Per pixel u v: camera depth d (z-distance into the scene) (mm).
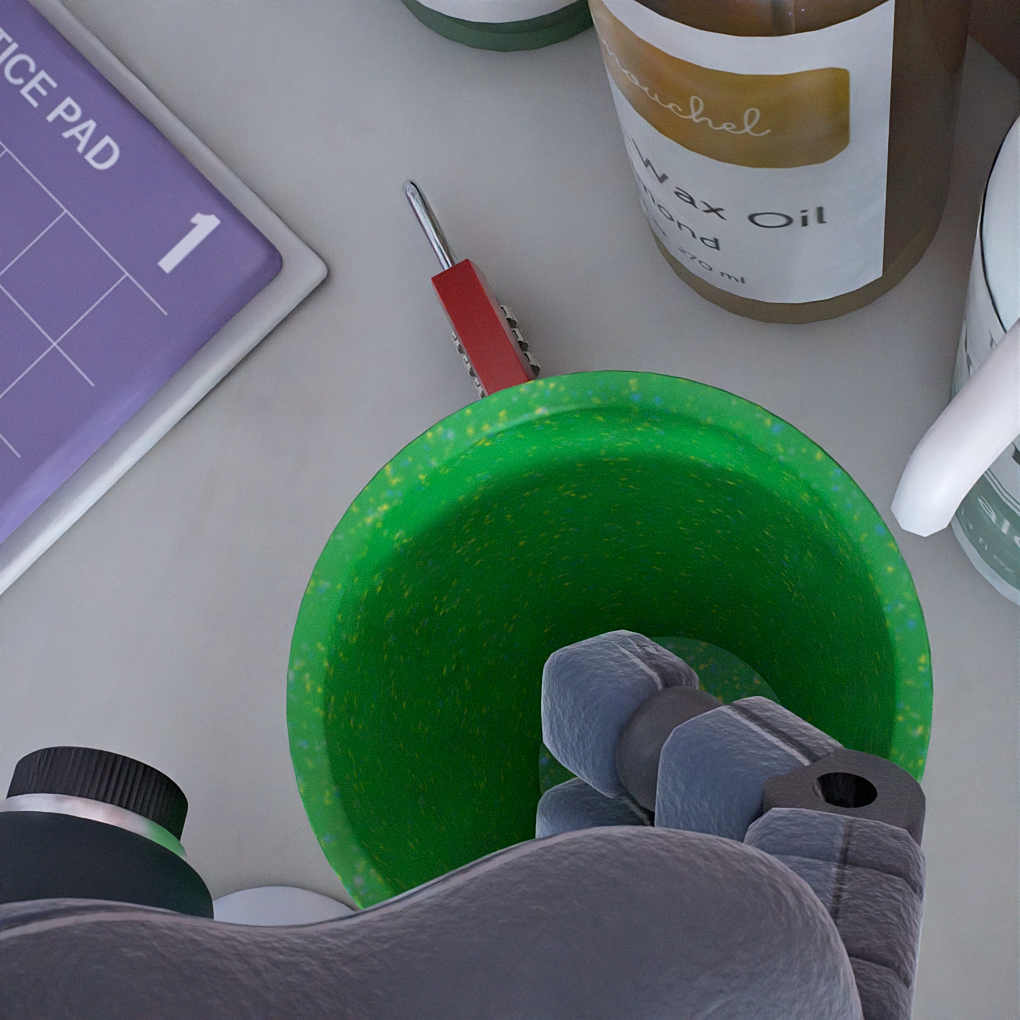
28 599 386
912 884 191
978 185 375
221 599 380
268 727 372
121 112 393
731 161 300
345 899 362
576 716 227
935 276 372
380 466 381
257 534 382
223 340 387
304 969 136
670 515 302
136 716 377
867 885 187
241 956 134
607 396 268
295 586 378
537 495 292
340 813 261
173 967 130
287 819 367
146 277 383
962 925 343
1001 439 182
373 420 383
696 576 325
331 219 395
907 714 251
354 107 400
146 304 382
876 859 191
